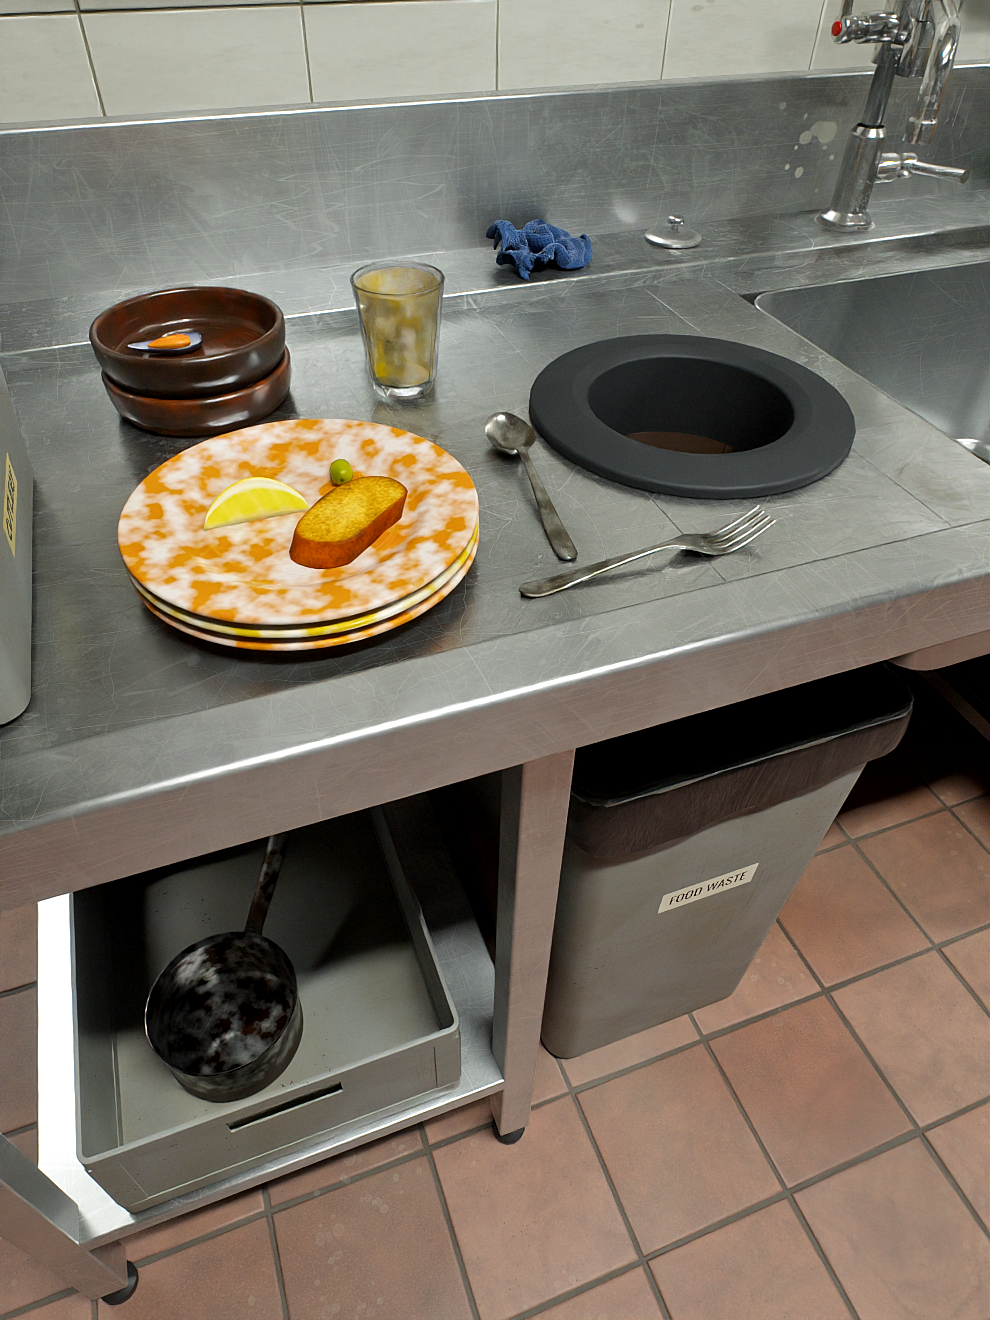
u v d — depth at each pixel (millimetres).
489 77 936
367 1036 999
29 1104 1164
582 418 733
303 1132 894
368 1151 1128
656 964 1072
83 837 446
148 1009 930
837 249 1052
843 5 927
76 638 550
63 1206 842
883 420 769
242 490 585
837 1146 1139
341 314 891
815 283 1003
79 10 785
